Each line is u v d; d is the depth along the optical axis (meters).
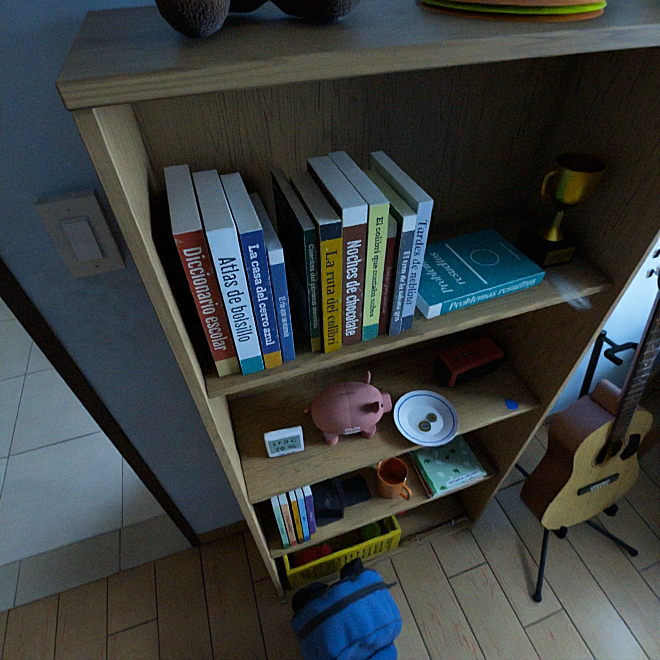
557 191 0.637
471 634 1.273
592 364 1.138
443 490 1.143
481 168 0.747
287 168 0.629
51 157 0.527
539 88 0.675
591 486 1.217
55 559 1.433
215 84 0.284
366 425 0.828
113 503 1.569
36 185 0.543
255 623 1.301
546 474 1.234
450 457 1.210
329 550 1.352
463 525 1.438
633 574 1.379
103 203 0.586
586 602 1.326
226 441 0.657
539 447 1.710
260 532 0.913
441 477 1.169
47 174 0.538
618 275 0.680
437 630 1.282
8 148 0.505
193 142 0.561
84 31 0.361
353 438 0.890
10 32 0.435
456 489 1.169
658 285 0.890
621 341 1.474
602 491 1.278
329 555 1.222
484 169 0.751
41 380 1.981
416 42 0.312
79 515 1.538
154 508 1.555
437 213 0.785
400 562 1.418
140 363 0.810
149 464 1.045
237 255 0.432
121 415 0.891
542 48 0.342
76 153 0.533
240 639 1.272
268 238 0.463
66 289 0.655
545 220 0.801
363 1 0.449
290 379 0.981
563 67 0.663
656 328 0.934
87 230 0.568
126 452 0.974
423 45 0.311
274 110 0.567
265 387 0.971
